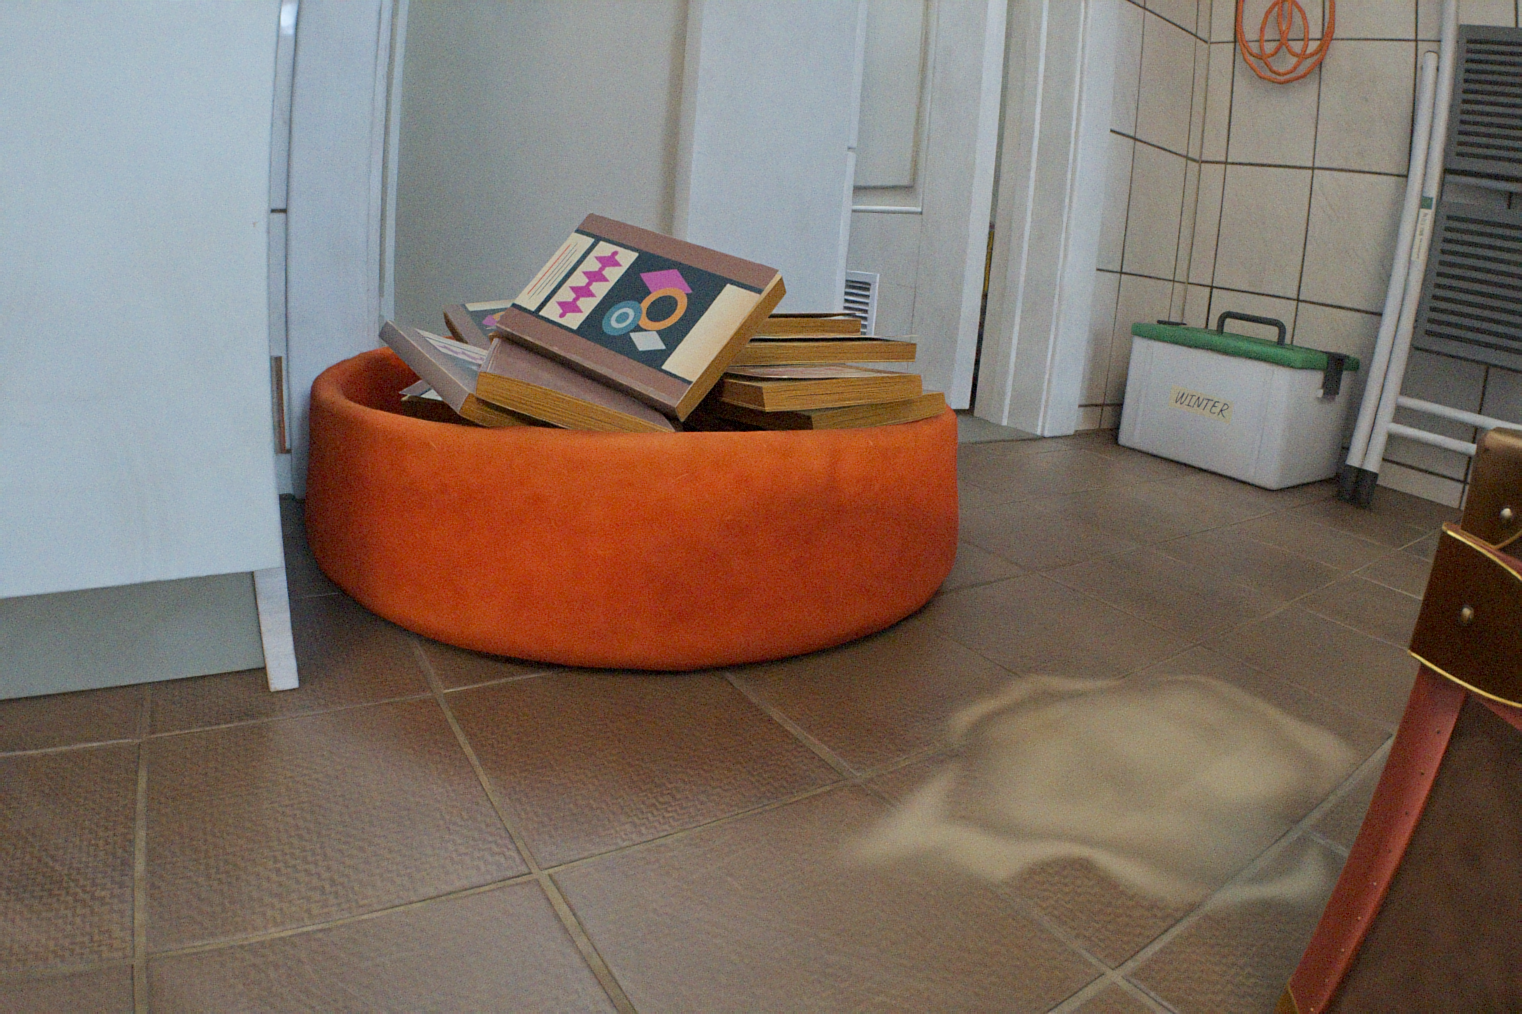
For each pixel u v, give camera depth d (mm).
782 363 600
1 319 287
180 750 351
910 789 392
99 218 302
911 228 1359
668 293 549
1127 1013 259
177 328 333
